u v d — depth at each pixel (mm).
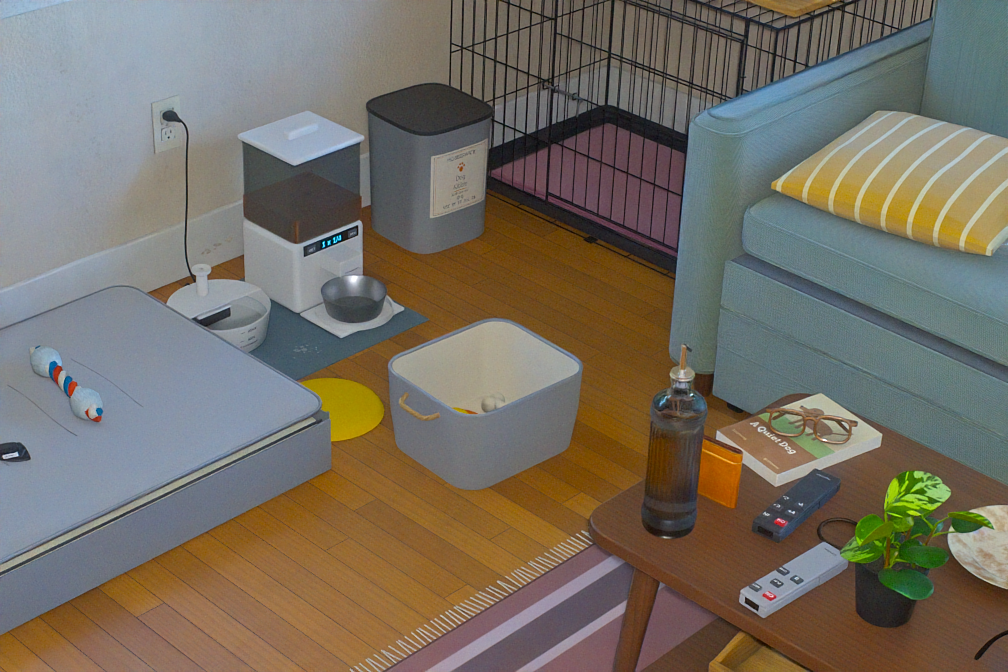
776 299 3361
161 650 2939
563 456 3462
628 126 4770
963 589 2454
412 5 4222
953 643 2355
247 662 2922
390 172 4105
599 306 3966
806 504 2575
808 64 4378
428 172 4041
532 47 4583
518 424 3338
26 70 3526
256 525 3239
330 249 3856
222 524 3238
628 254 4180
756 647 2710
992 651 2343
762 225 3344
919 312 3158
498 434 3311
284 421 3270
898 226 3202
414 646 2972
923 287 3142
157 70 3758
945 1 3584
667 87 4701
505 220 4306
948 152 3306
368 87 4218
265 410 3287
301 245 3803
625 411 3606
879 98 3630
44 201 3674
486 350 3585
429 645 2966
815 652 2331
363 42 4153
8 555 2907
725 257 3446
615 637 3000
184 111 3850
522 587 3106
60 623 2987
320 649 2957
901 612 2363
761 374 3451
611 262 4144
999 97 3552
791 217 3333
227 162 3991
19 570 2926
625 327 3892
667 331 3884
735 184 3374
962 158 3288
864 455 2726
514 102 4588
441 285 4022
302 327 3837
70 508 3011
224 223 4032
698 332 3529
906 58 3674
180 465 3134
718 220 3405
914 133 3375
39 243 3704
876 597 2351
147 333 3499
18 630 2967
